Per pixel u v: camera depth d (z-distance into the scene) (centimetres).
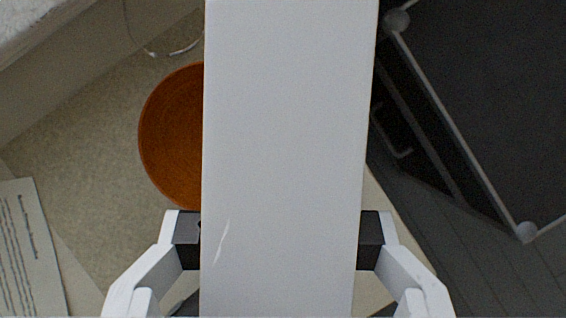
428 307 12.3
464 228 112.1
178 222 14.7
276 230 13.8
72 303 38.6
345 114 13.0
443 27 50.4
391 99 71.8
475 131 51.9
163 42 35.1
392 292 14.5
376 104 79.2
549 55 50.5
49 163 36.6
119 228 37.3
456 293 114.5
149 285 13.5
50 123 36.2
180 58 35.3
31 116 36.4
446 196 77.1
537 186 52.6
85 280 38.3
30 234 37.8
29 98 36.2
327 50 12.7
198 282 38.1
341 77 12.8
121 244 37.5
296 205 13.6
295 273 14.0
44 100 36.2
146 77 35.5
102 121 36.1
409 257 13.6
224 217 13.9
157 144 32.9
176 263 14.6
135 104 35.8
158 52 35.2
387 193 111.3
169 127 33.7
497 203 53.0
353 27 12.5
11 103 36.3
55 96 36.2
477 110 51.6
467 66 50.9
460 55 50.7
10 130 36.6
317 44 12.7
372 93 83.0
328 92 12.9
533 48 50.5
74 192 36.9
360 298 38.0
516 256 112.9
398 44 51.2
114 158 36.5
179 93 32.7
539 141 51.9
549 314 114.8
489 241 112.5
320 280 13.9
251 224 13.8
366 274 37.7
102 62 35.7
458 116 51.7
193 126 34.9
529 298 114.3
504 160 52.3
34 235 37.8
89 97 35.8
